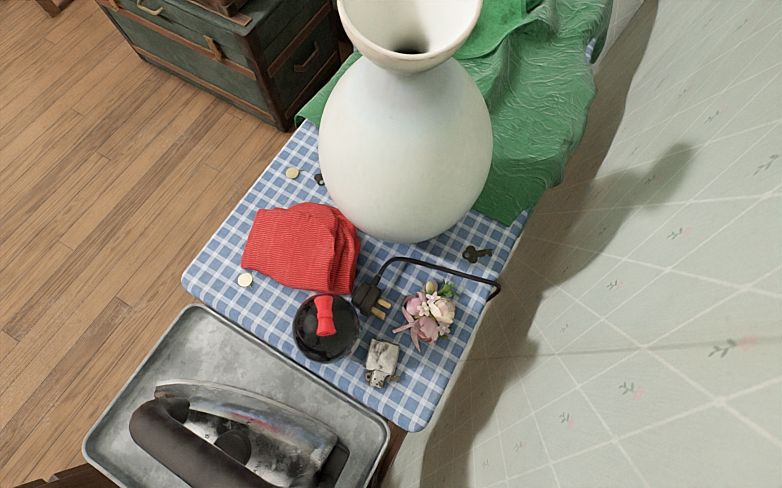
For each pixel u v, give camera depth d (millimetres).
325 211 460
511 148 509
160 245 1382
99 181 1474
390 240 351
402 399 397
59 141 1538
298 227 442
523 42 560
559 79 547
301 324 284
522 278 675
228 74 1364
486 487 363
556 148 507
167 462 288
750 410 156
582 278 406
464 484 423
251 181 1481
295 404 418
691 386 192
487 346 661
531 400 368
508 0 584
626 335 271
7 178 1475
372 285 418
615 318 297
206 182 1477
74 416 1176
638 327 262
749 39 325
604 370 274
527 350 454
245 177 1487
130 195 1454
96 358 1238
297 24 1283
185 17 1179
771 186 211
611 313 307
